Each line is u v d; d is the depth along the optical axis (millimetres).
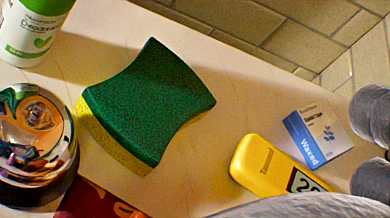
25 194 375
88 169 418
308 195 67
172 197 440
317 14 881
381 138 145
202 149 475
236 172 465
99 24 486
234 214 63
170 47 512
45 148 363
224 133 495
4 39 409
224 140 491
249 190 475
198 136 480
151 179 439
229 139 494
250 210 63
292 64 973
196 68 515
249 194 476
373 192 158
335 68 949
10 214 374
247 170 463
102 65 468
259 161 472
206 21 910
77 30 472
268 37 929
